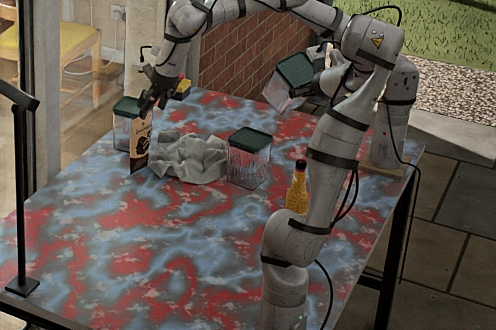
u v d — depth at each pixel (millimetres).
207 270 2214
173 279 2179
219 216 2431
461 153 4294
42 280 2166
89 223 2389
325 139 1755
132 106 2721
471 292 3339
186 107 3023
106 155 2719
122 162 2683
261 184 2585
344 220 2425
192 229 2373
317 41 4671
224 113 2988
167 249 2290
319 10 2485
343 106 1755
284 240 1785
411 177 2842
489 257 3540
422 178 4077
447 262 3505
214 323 2037
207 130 2877
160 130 2871
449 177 4090
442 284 3379
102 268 2213
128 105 2726
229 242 2323
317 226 1770
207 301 2107
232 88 3789
